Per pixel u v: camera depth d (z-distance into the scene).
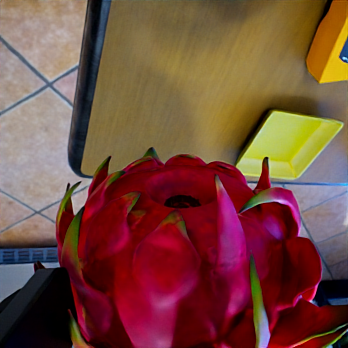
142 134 0.367
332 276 2.884
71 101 1.215
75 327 0.103
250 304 0.117
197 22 0.291
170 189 0.145
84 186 1.534
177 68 0.319
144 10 0.276
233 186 0.140
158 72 0.318
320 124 0.400
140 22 0.282
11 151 1.319
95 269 0.121
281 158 0.431
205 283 0.113
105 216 0.123
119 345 0.119
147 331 0.113
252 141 0.377
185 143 0.389
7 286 1.535
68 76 1.145
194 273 0.111
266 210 0.131
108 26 0.279
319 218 2.146
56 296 0.103
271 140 0.404
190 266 0.111
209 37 0.303
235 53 0.319
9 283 1.545
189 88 0.337
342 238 2.409
